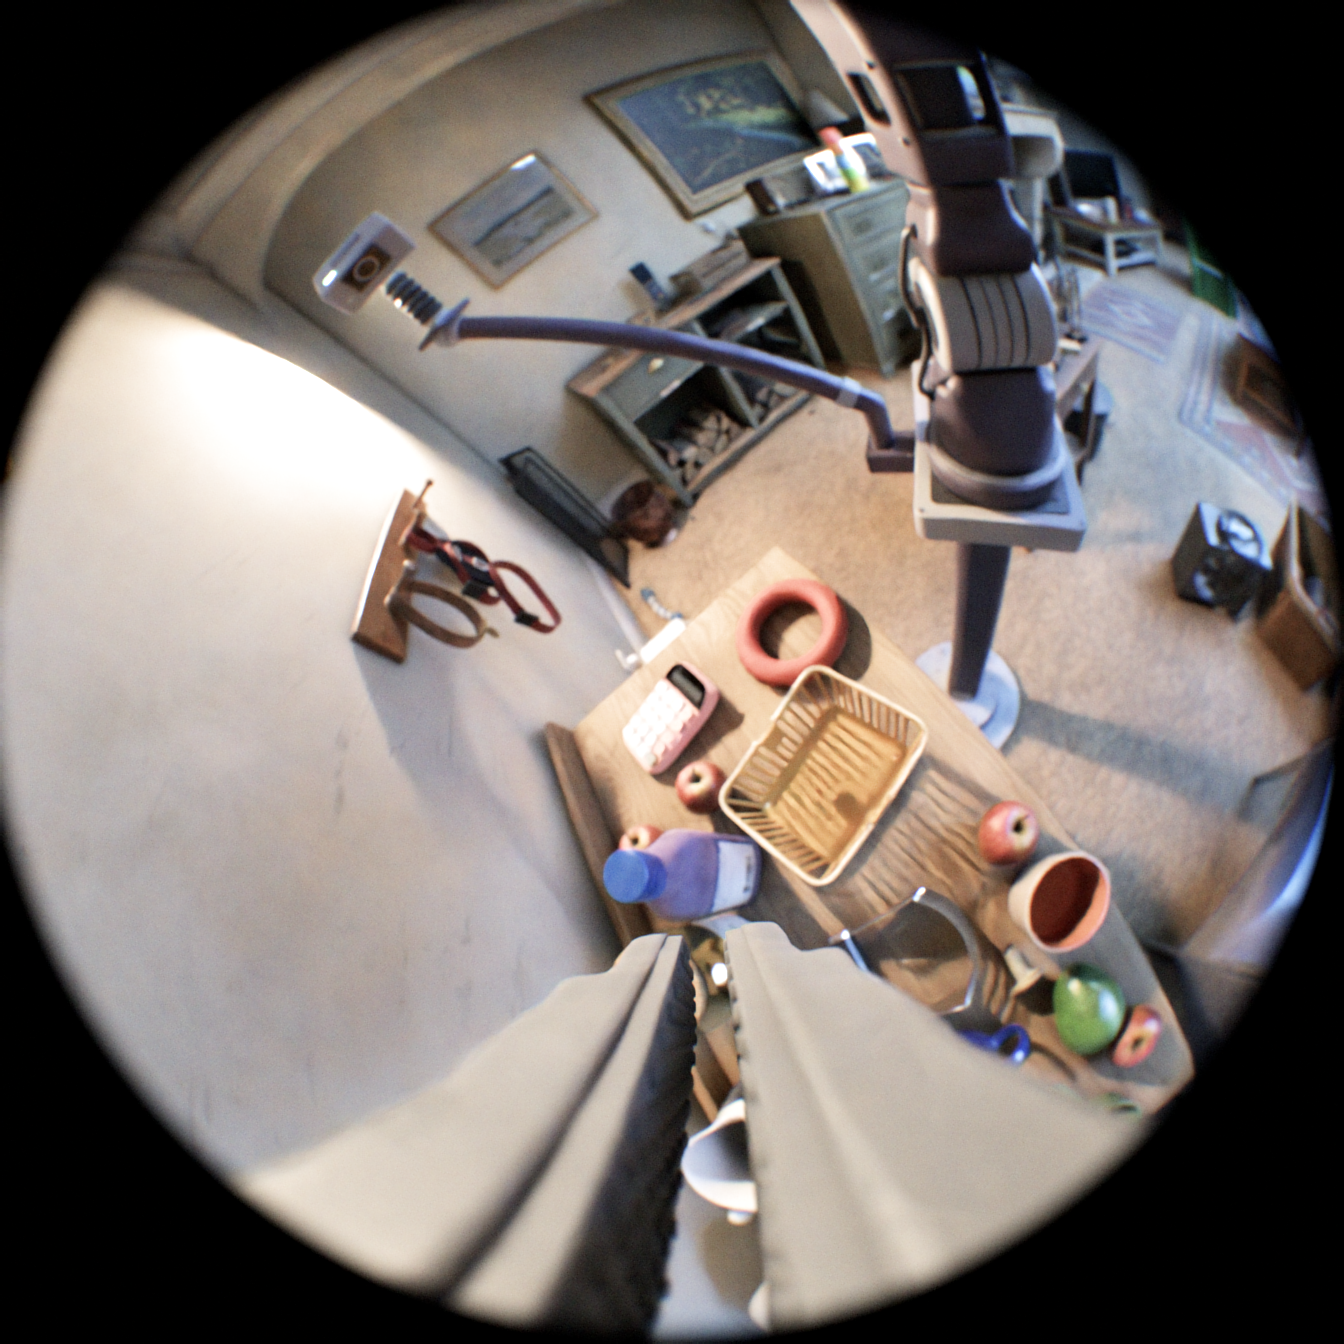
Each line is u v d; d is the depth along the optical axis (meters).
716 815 0.466
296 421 0.547
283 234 0.561
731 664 0.544
